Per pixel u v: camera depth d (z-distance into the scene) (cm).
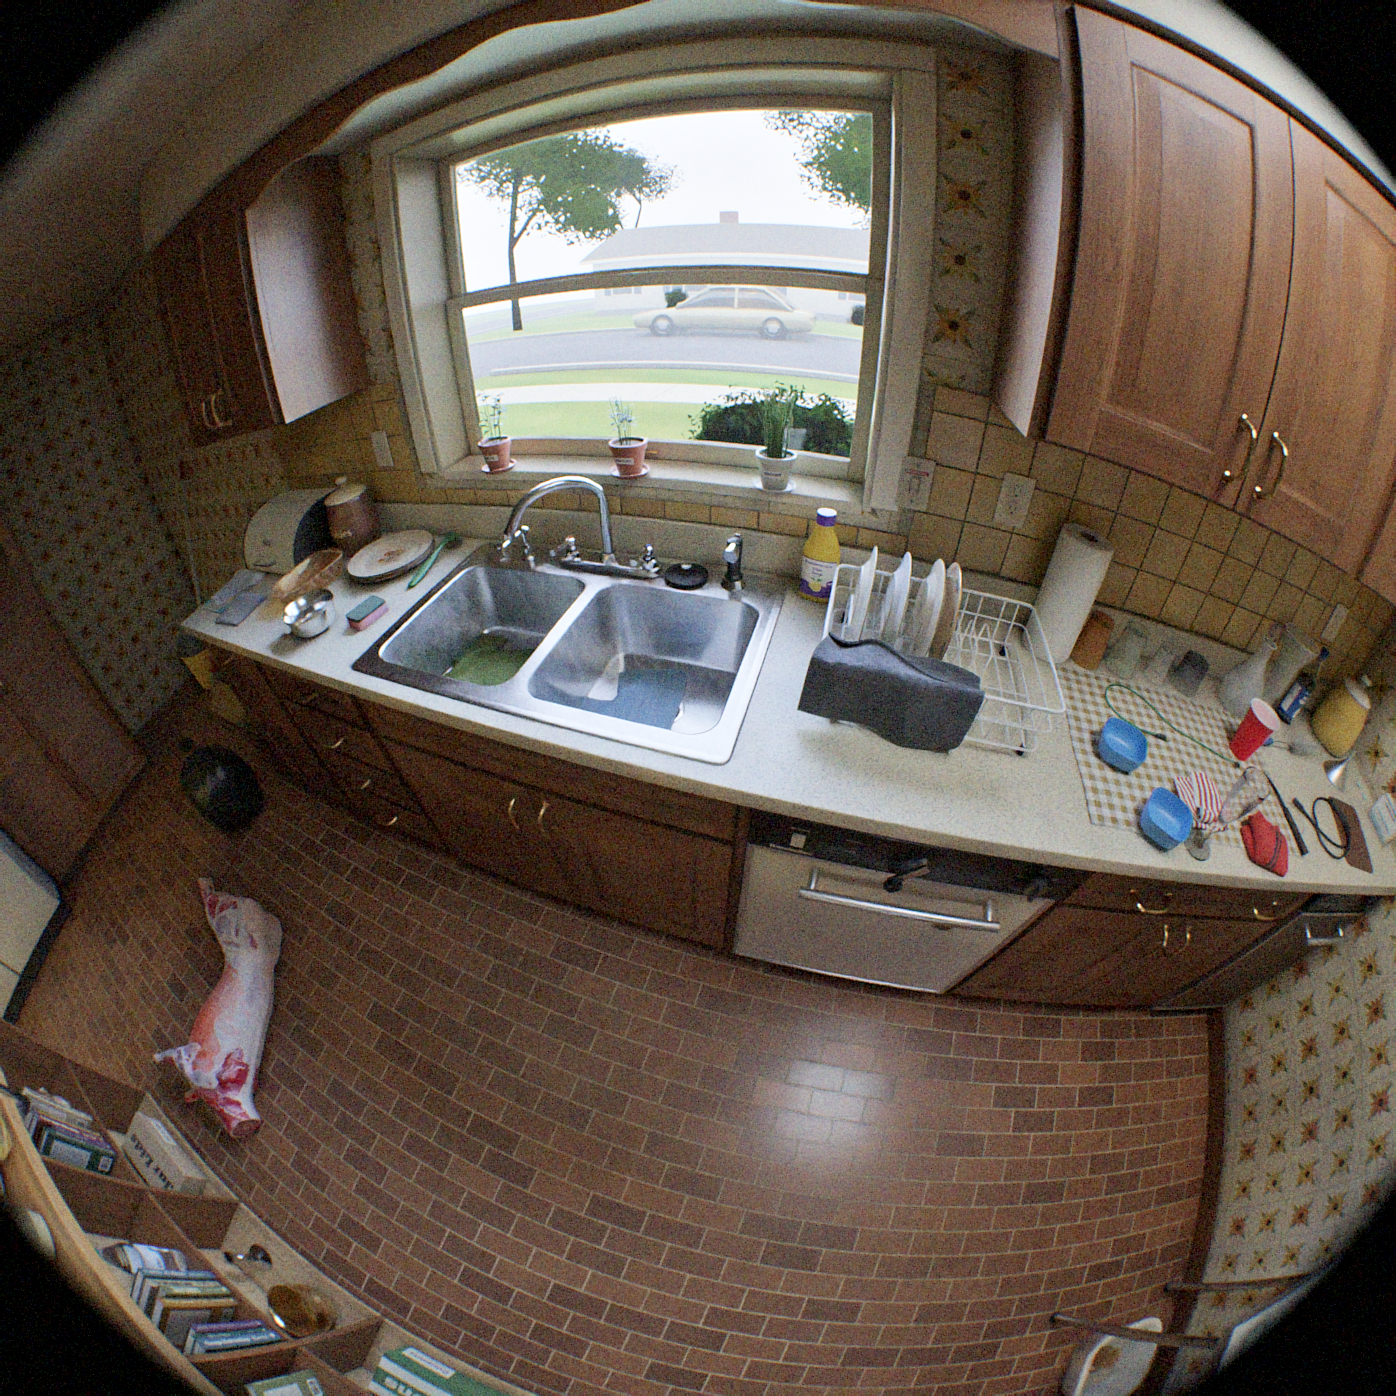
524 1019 128.6
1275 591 74.2
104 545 165.6
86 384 118.8
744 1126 106.8
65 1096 37.2
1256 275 26.3
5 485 88.8
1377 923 42.8
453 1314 57.7
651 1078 117.4
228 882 149.7
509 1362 48.2
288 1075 102.7
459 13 27.3
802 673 97.3
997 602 107.8
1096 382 49.5
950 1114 102.5
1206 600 85.5
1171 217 28.8
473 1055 119.0
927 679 76.5
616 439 115.9
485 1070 116.1
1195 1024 100.3
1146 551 86.6
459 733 101.5
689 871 110.6
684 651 127.1
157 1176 47.2
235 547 191.9
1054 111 28.2
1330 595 64.9
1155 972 90.0
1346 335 20.8
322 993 125.9
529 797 109.3
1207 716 84.6
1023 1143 90.9
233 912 124.2
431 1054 117.5
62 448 119.1
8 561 86.3
